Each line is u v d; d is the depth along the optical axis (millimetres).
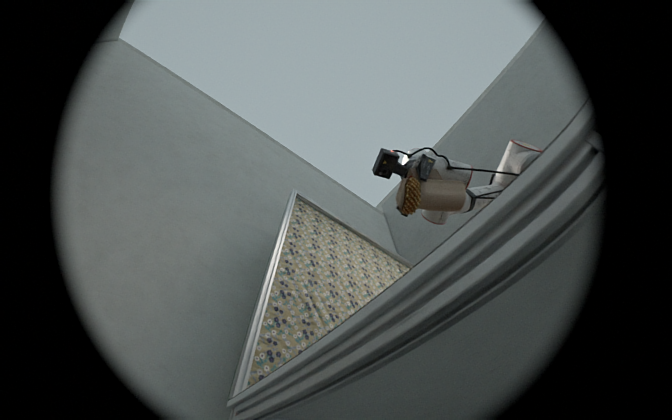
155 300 883
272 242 1556
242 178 1865
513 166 798
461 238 254
